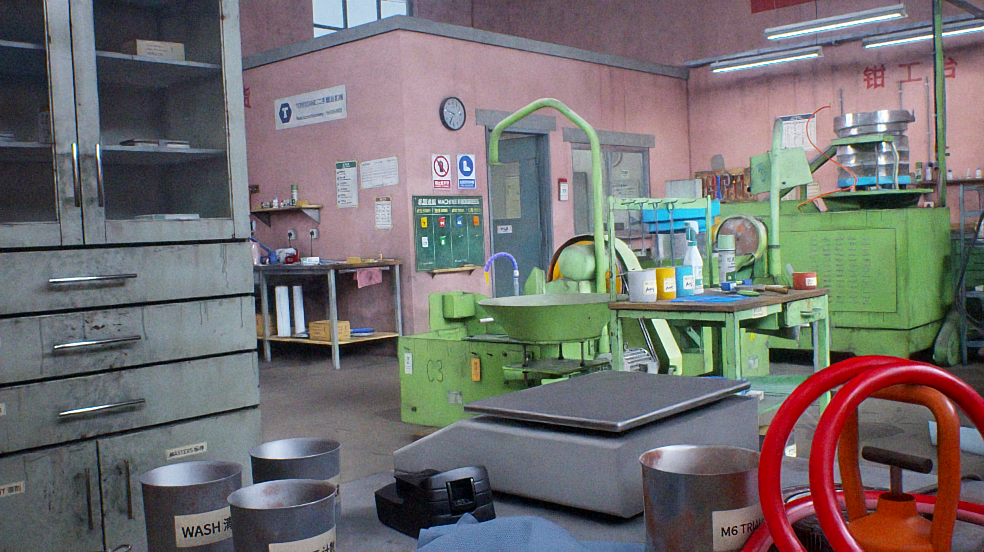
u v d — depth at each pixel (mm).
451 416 4688
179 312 2295
